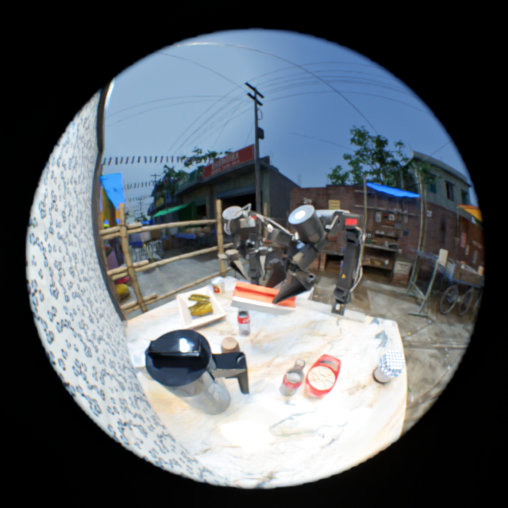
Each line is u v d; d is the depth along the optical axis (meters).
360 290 2.085
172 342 0.158
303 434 0.116
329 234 0.309
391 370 0.154
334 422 0.124
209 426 0.142
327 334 0.454
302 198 3.443
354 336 0.408
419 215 1.550
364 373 0.239
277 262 0.343
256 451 0.080
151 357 0.135
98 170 0.218
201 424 0.143
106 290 0.350
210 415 0.176
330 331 0.466
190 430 0.115
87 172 0.141
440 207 0.955
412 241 1.845
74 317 0.069
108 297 0.348
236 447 0.090
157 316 0.545
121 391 0.083
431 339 0.471
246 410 0.203
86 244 0.207
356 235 0.425
